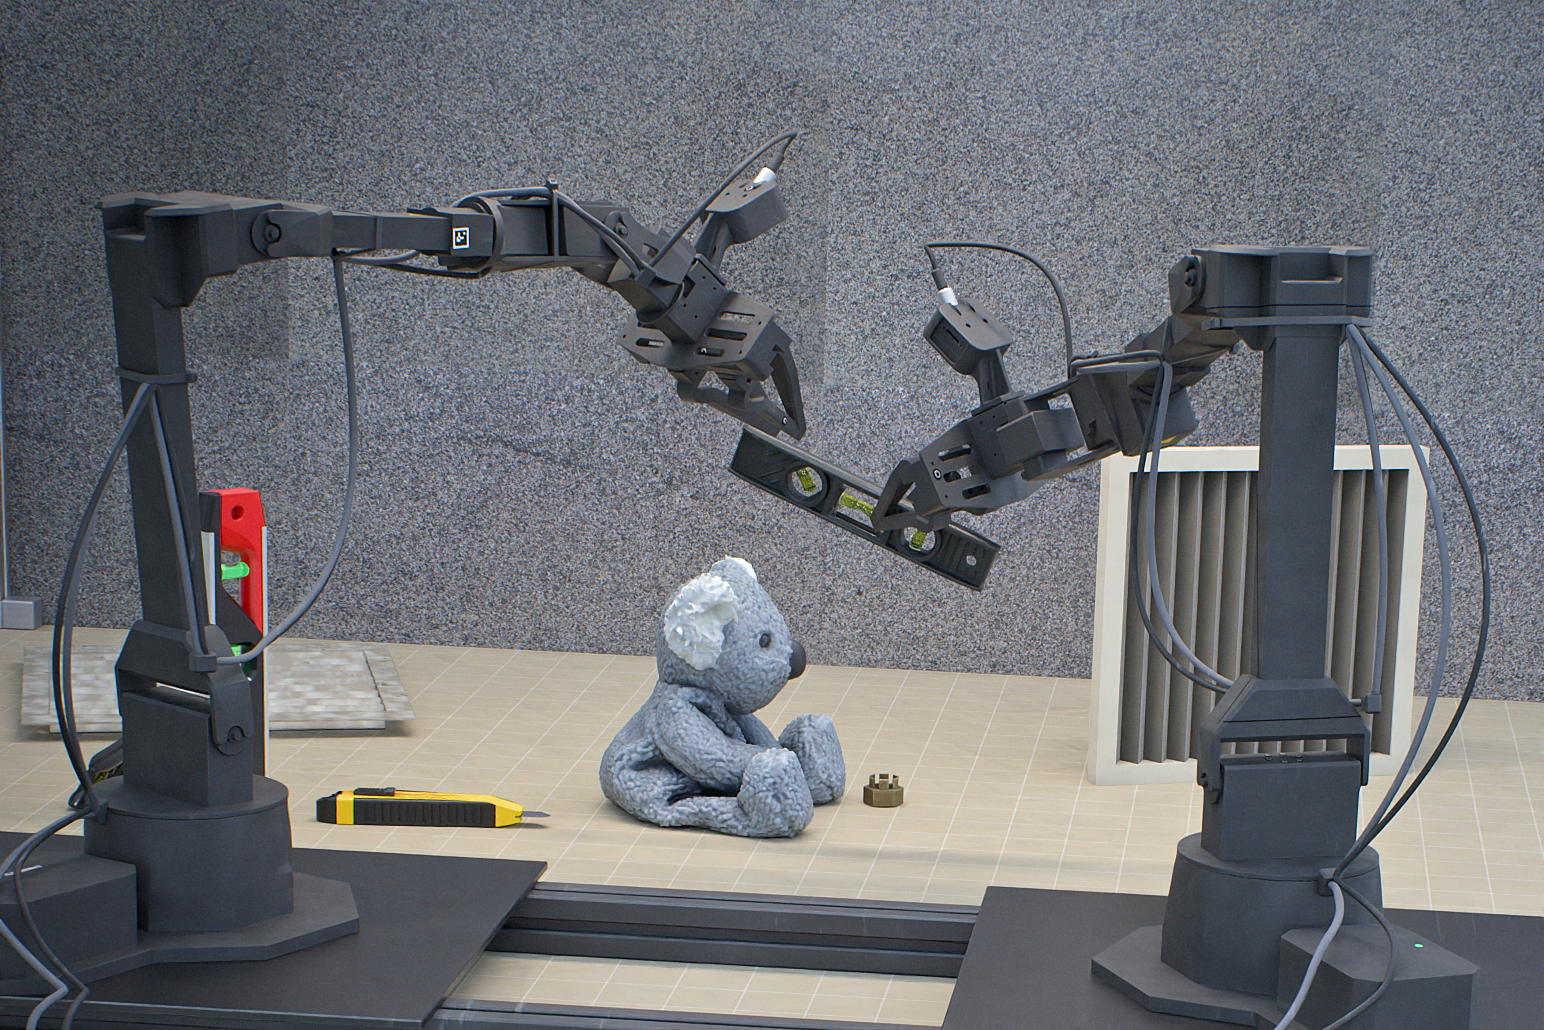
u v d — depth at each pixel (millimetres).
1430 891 2761
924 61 3330
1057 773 3086
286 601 3500
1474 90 3300
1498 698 3436
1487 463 3382
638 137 3367
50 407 3470
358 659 3346
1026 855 2820
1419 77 3301
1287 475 2266
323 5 3358
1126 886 2743
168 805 2340
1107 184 3345
